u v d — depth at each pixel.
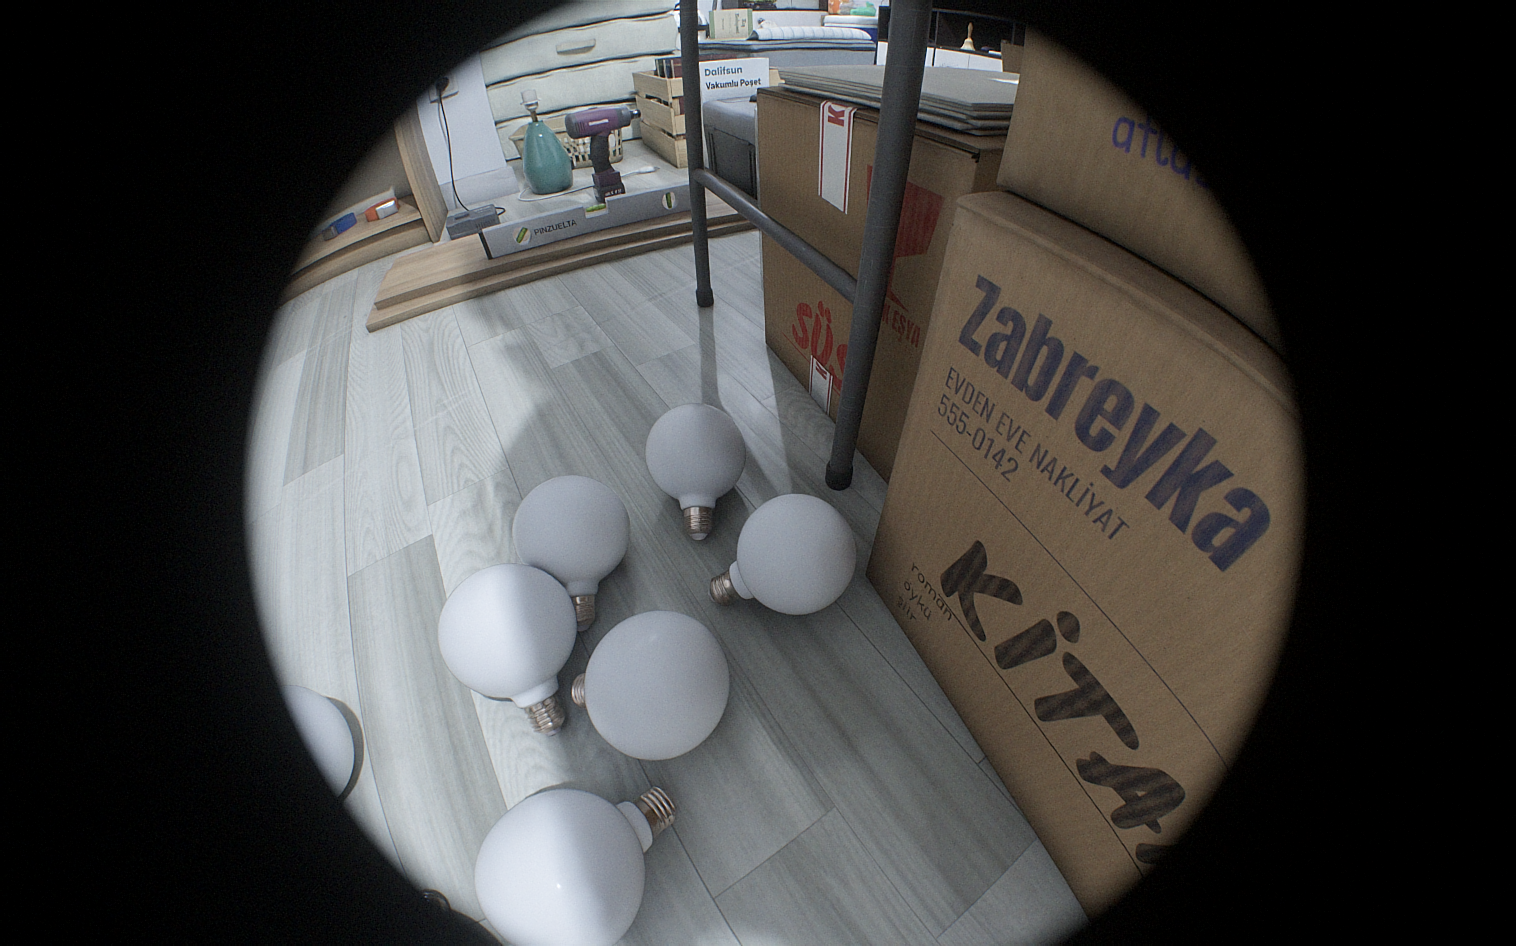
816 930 0.245
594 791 0.297
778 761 0.310
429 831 0.273
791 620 0.378
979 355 0.196
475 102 1.014
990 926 0.239
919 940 0.238
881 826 0.282
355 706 0.327
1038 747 0.244
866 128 0.308
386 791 0.287
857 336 0.345
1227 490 0.118
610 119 0.963
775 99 0.395
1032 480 0.191
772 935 0.244
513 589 0.294
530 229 0.813
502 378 0.609
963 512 0.244
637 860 0.229
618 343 0.654
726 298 0.733
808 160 0.387
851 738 0.319
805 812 0.289
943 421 0.234
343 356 0.680
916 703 0.333
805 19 3.349
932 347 0.223
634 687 0.256
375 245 0.946
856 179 0.341
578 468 0.495
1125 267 0.133
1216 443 0.117
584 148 1.304
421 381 0.615
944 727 0.322
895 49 0.214
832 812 0.289
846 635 0.369
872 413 0.449
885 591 0.372
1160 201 0.122
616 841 0.224
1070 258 0.142
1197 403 0.119
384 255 0.972
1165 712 0.158
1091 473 0.162
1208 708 0.138
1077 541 0.178
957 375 0.213
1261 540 0.110
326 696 0.329
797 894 0.259
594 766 0.308
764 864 0.270
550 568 0.344
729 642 0.367
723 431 0.405
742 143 0.995
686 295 0.743
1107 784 0.198
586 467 0.496
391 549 0.429
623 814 0.253
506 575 0.301
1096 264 0.135
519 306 0.744
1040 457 0.183
